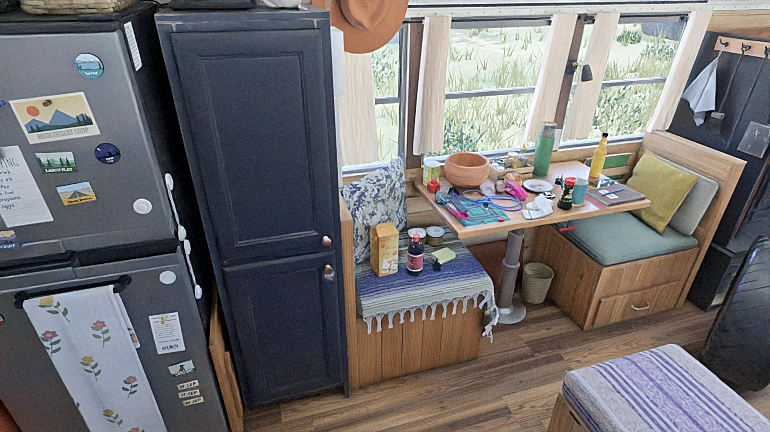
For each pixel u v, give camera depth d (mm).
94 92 943
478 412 1845
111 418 1303
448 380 1989
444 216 1818
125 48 955
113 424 1317
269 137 1241
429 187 2007
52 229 1053
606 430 1298
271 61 1147
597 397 1364
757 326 1661
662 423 1281
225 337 1636
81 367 1193
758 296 1670
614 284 2145
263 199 1326
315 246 1458
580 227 2262
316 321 1621
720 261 2273
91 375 1210
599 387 1394
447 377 2003
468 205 1890
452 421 1808
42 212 1027
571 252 2260
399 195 2003
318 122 1254
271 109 1205
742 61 2038
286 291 1515
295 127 1249
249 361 1607
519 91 2126
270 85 1175
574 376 1443
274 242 1399
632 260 2116
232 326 1533
